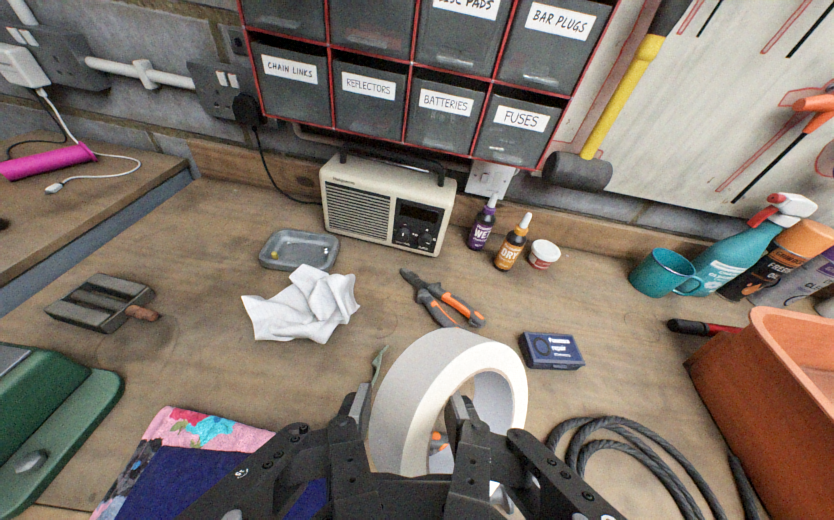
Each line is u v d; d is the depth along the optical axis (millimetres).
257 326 413
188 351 383
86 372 326
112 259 464
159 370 361
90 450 298
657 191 546
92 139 648
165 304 425
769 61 394
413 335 455
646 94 437
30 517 260
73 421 301
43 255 429
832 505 302
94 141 636
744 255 546
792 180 504
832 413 304
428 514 82
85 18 482
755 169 498
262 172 635
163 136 623
